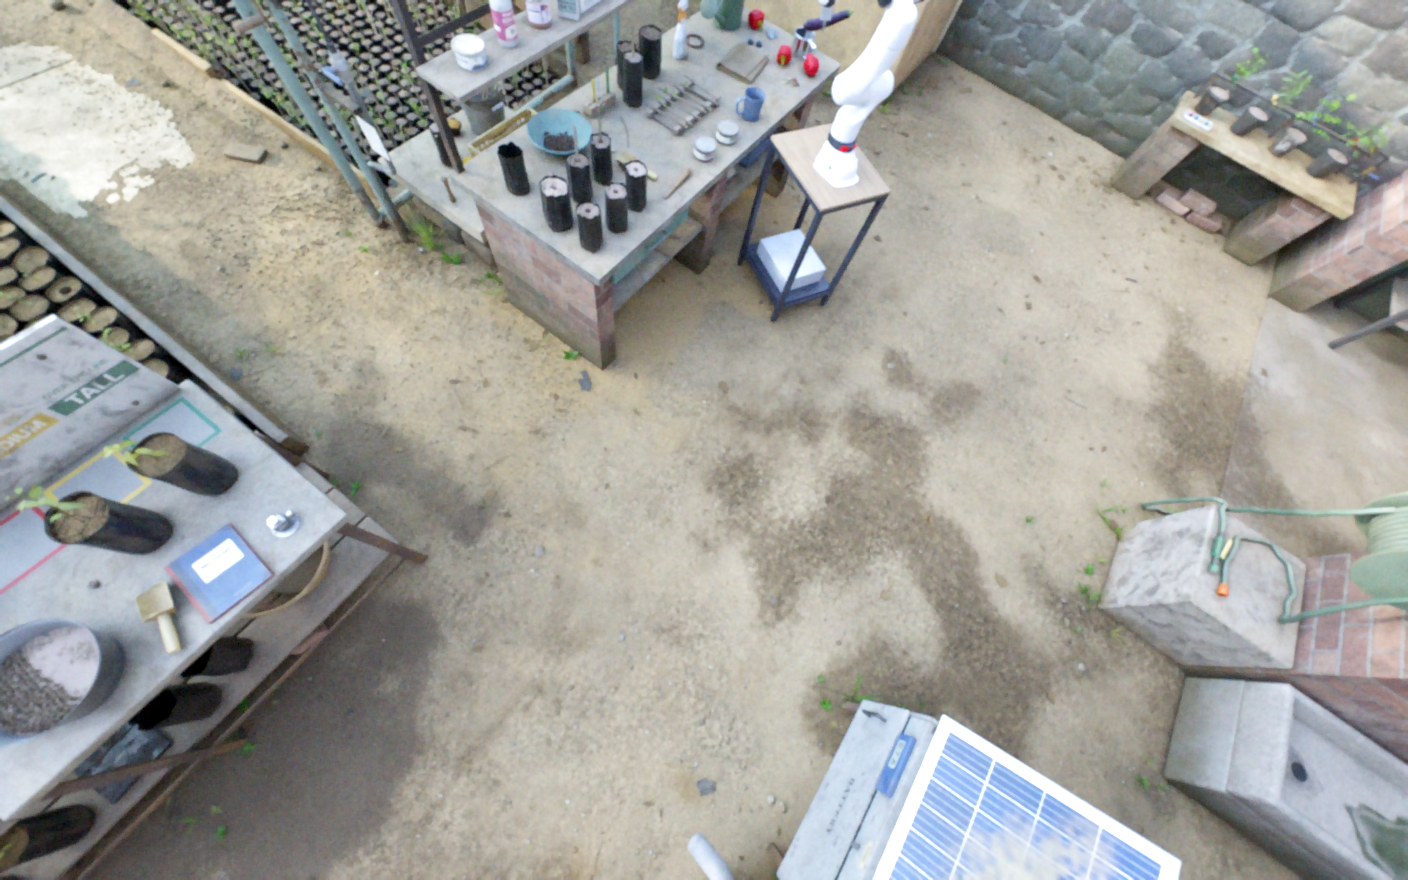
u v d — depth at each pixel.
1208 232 3.773
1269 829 1.979
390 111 3.166
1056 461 2.779
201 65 2.900
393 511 2.192
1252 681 2.174
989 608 2.403
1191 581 2.104
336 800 1.790
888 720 1.682
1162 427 2.984
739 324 2.840
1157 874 1.146
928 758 1.385
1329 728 2.012
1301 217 3.334
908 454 2.667
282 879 1.690
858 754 1.709
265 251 2.587
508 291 2.568
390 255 2.695
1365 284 3.501
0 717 1.123
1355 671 1.834
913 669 2.243
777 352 2.802
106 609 1.281
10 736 1.114
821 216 2.162
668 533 2.324
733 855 1.886
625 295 2.364
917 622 2.328
